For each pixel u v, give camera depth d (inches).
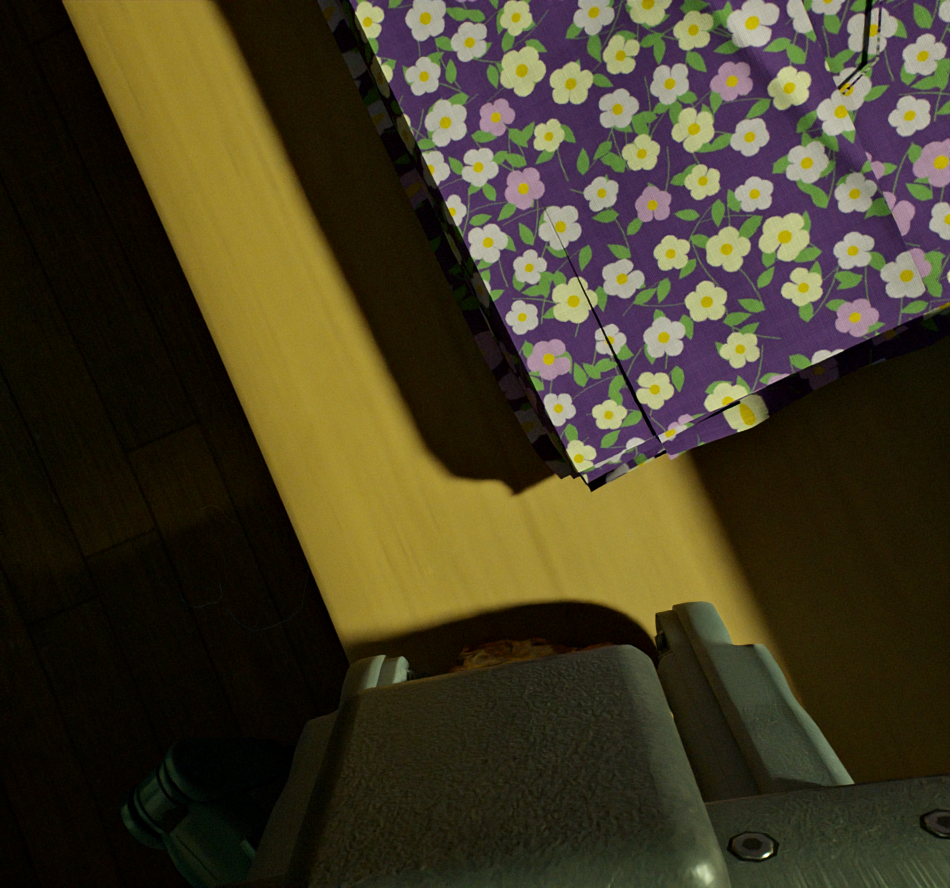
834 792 4.37
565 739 3.43
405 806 3.24
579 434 7.56
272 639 39.95
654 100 7.32
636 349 7.43
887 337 7.32
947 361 7.69
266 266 8.64
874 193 7.06
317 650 39.62
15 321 41.30
